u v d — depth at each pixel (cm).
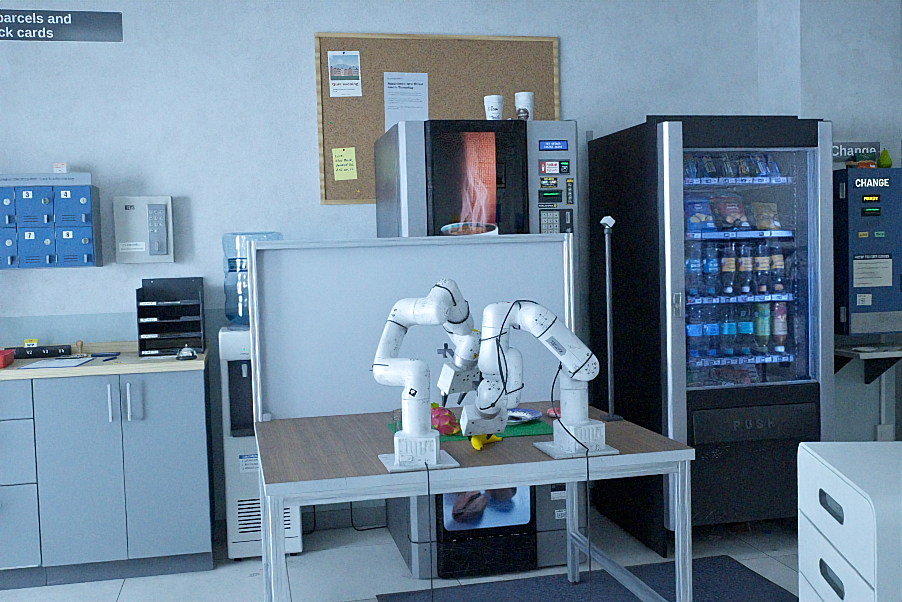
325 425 326.3
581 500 388.9
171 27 427.6
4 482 372.7
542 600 351.2
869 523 161.8
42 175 399.3
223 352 401.0
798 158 410.5
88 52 420.7
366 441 296.5
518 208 375.1
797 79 454.7
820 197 392.7
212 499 419.3
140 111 426.5
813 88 453.9
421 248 350.7
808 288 407.1
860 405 467.4
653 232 391.3
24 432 373.4
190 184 432.5
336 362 345.5
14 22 413.5
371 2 445.8
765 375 438.2
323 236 446.2
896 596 158.9
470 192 370.7
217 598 365.1
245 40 434.6
